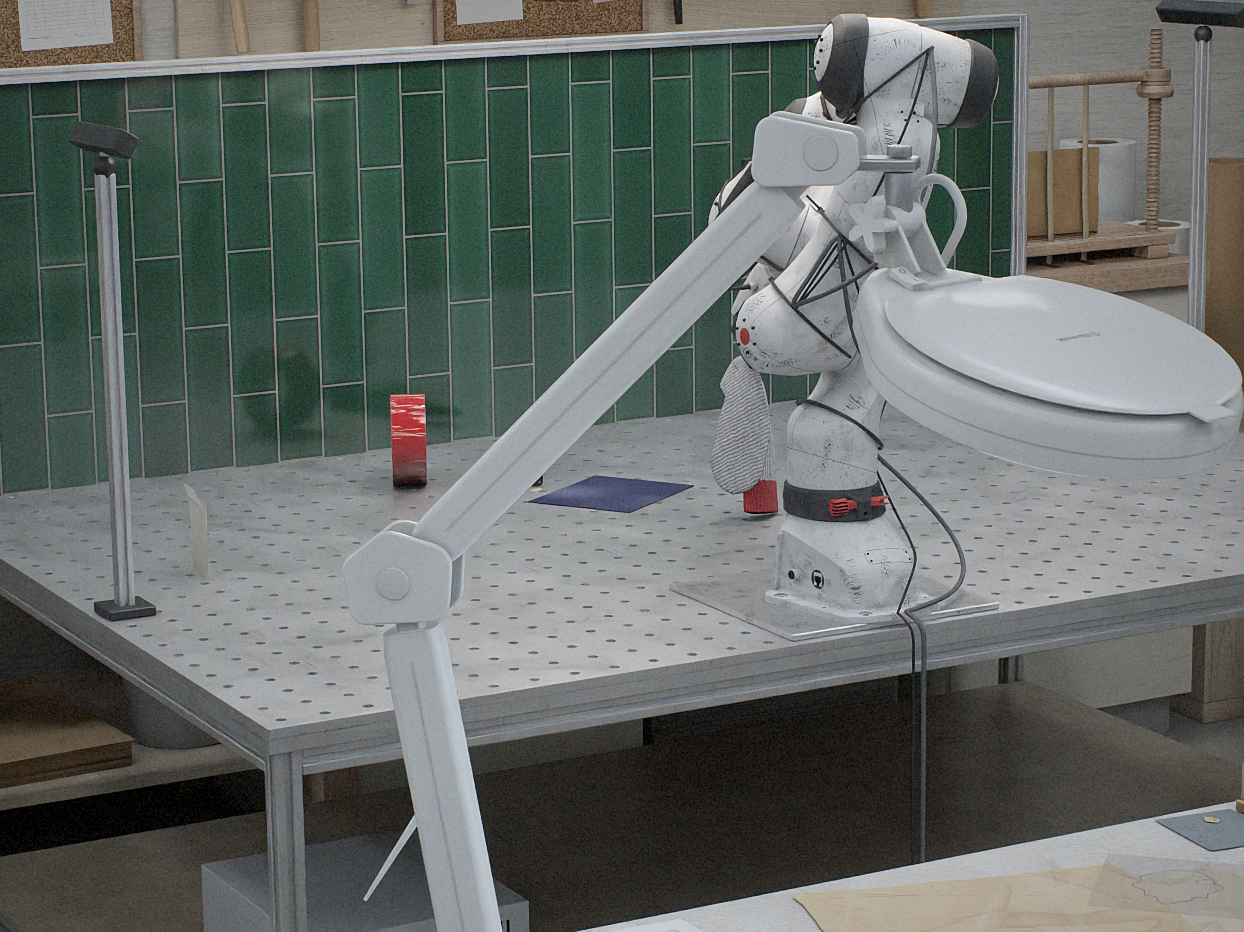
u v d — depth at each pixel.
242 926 4.192
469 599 3.987
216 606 3.969
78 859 4.645
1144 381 1.858
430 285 4.879
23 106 4.523
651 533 4.334
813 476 3.885
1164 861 2.992
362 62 4.739
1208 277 5.699
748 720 5.500
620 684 3.653
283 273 4.759
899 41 3.720
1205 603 4.062
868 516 3.880
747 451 4.364
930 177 2.002
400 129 4.809
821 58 3.735
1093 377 1.849
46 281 4.585
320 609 3.948
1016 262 5.376
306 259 4.773
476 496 2.078
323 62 4.709
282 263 4.756
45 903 4.463
